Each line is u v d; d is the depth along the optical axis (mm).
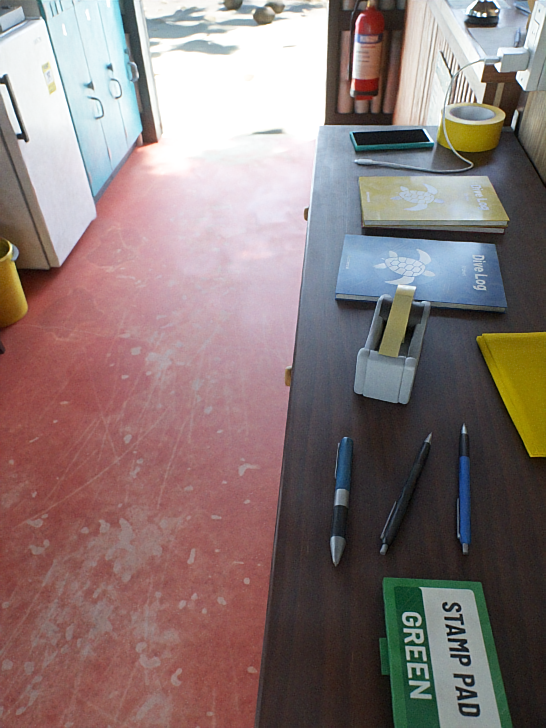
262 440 1630
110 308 2132
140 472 1561
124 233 2552
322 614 418
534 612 414
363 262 750
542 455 515
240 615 1260
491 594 425
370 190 883
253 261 2341
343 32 2855
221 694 1143
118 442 1643
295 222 2573
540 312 675
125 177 2996
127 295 2191
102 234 2552
